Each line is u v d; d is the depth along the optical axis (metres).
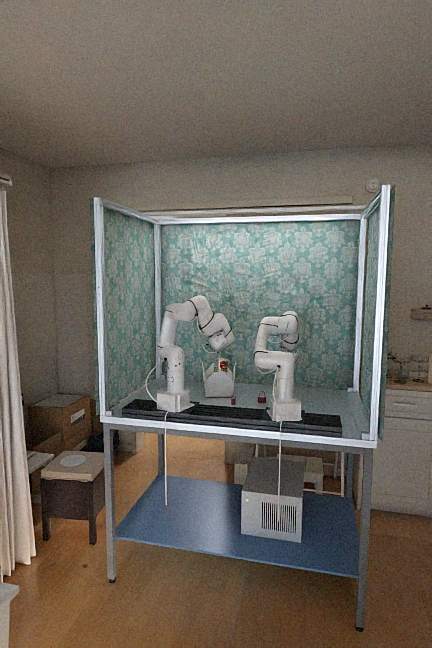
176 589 1.961
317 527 2.080
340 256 2.275
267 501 1.973
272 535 1.987
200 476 3.067
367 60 1.679
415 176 2.751
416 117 2.276
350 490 2.354
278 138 2.635
